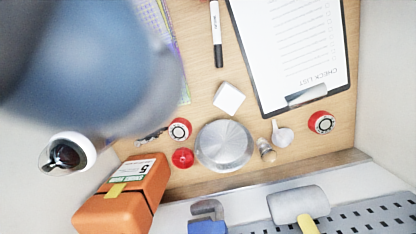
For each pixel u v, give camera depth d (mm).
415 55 236
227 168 418
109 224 247
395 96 283
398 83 272
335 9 300
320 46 327
